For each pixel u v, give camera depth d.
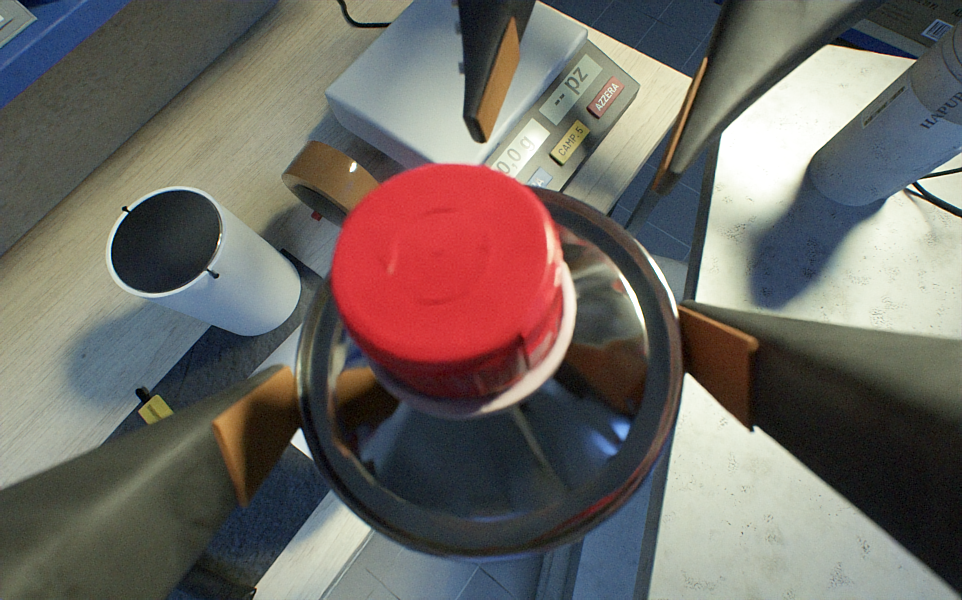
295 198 0.591
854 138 0.474
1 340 0.551
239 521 0.476
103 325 0.551
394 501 0.088
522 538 0.082
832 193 0.524
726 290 0.505
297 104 0.635
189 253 0.397
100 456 0.062
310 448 0.091
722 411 0.468
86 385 0.530
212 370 0.526
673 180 0.105
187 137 0.627
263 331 0.529
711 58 0.102
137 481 0.057
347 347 0.096
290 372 0.098
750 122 0.567
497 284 0.057
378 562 1.271
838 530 0.431
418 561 1.267
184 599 0.457
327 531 0.472
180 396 0.519
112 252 0.401
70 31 0.342
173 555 0.059
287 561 0.465
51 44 0.337
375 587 1.253
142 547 0.055
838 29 0.103
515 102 0.531
